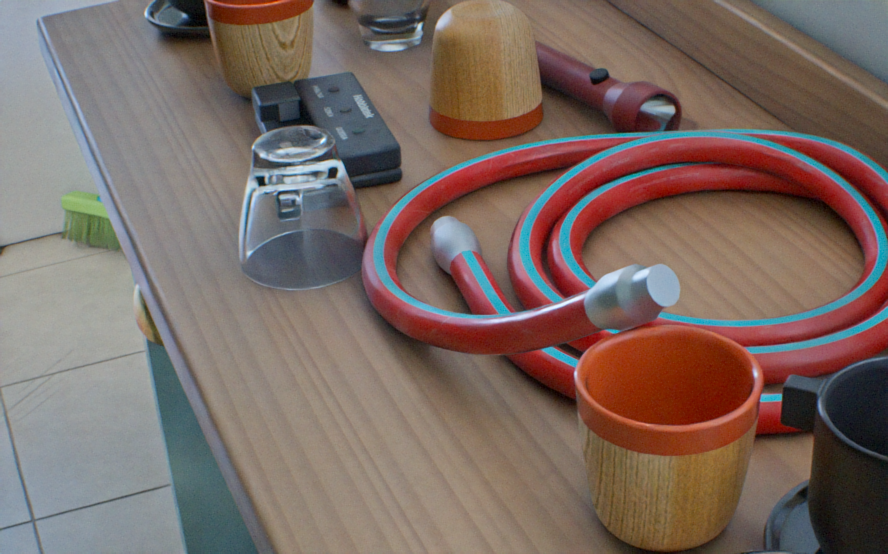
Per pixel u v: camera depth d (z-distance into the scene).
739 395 0.548
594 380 0.548
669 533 0.535
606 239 0.747
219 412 0.630
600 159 0.764
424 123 0.865
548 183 0.799
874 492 0.488
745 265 0.724
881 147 0.773
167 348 0.712
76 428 2.035
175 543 1.831
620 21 0.996
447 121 0.846
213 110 0.889
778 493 0.579
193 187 0.805
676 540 0.538
